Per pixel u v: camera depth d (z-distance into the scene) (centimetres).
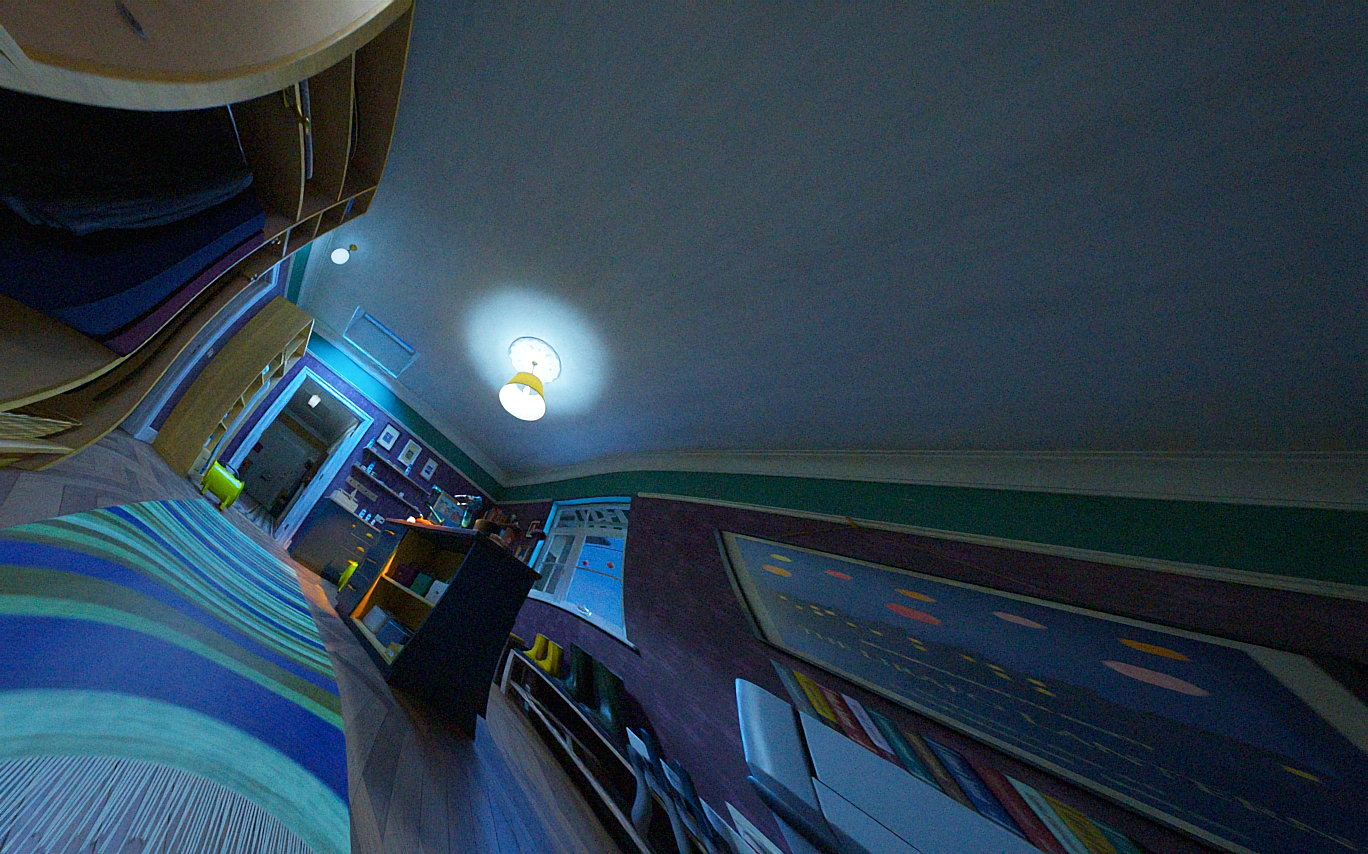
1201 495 163.7
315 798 53.3
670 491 217.6
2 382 72.4
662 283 146.1
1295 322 138.3
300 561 317.1
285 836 48.8
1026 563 162.7
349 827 55.5
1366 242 128.3
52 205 60.1
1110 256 131.2
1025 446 170.5
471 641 117.8
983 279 135.5
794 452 193.5
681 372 174.4
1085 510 167.4
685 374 174.5
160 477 167.9
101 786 42.7
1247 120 117.4
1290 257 130.3
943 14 109.7
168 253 73.5
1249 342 141.8
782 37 111.9
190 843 43.3
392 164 167.4
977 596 160.0
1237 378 147.7
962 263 133.2
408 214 198.9
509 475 469.3
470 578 125.0
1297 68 113.8
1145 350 144.8
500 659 208.5
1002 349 147.7
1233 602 152.6
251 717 54.2
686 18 112.8
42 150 64.6
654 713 172.9
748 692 78.2
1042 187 123.4
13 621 51.7
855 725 147.6
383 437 426.3
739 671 166.3
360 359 436.5
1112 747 144.1
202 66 64.6
